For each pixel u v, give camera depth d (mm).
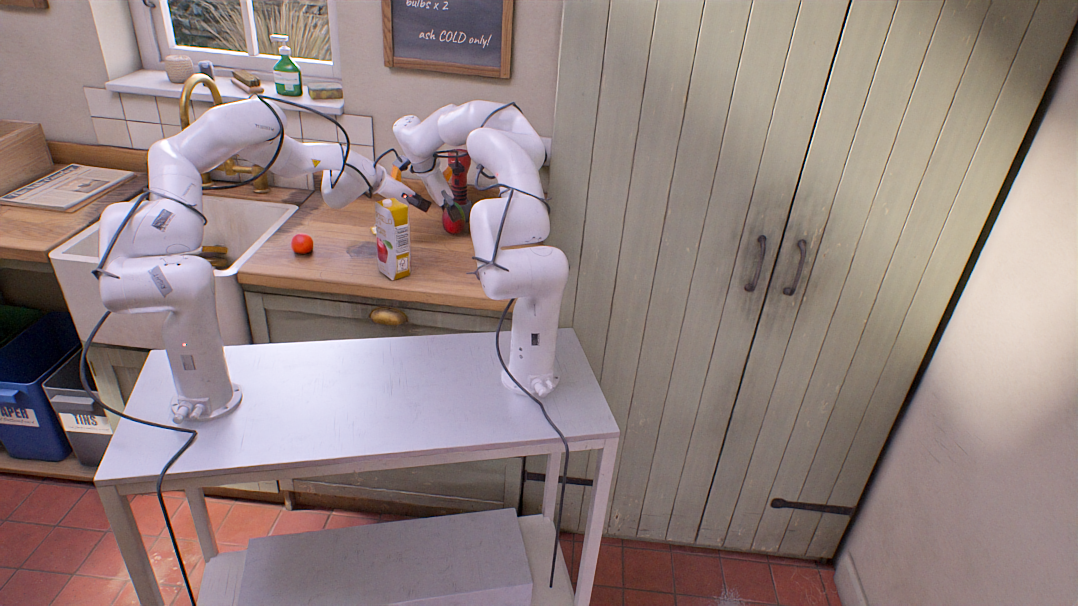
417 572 1699
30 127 2015
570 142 1530
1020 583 1369
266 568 1671
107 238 1156
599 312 1760
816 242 1620
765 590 2134
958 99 1430
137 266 1157
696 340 1787
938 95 1428
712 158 1529
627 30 1399
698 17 1378
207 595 1708
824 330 1746
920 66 1401
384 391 1427
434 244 1929
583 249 1668
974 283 1631
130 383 1970
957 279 1648
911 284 1663
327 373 1461
